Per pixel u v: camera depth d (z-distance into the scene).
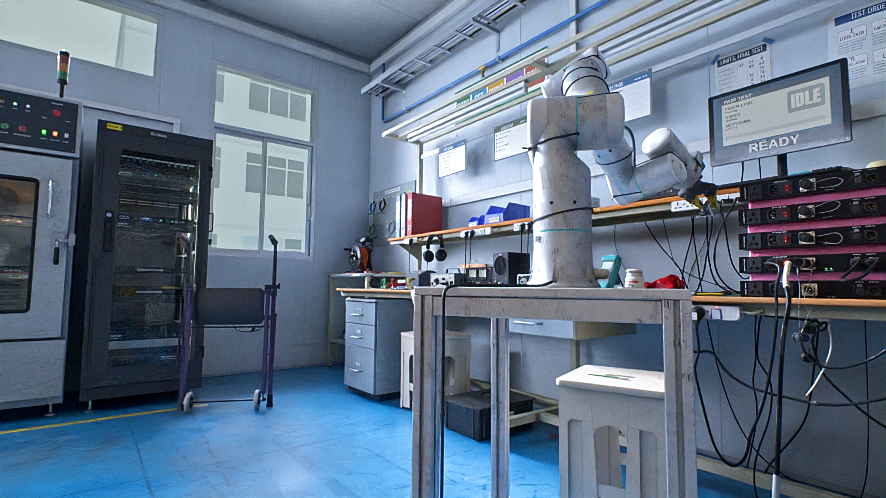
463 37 3.309
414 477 0.855
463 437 2.194
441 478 0.802
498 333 1.268
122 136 2.661
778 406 0.952
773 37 1.878
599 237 2.469
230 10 3.819
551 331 1.771
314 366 4.076
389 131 3.425
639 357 2.257
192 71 3.629
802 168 1.778
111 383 2.570
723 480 1.728
